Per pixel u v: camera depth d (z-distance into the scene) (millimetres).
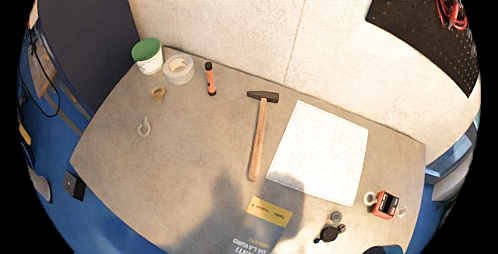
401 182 555
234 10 669
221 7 678
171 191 542
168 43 960
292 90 786
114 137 623
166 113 699
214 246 452
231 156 625
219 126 683
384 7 416
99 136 615
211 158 617
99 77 738
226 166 605
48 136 1366
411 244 870
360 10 477
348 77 682
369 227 469
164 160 599
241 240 452
